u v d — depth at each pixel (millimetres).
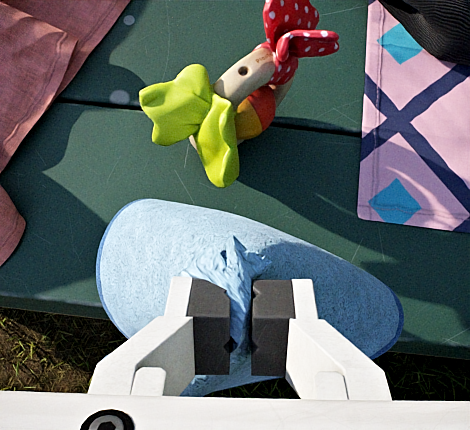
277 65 286
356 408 93
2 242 321
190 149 346
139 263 214
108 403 93
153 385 106
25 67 343
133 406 93
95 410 91
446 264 336
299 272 168
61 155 342
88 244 330
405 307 329
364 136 351
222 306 129
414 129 353
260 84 287
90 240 331
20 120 338
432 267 335
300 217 339
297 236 336
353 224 339
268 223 337
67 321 868
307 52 285
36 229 331
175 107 278
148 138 346
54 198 336
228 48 362
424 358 877
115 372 109
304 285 136
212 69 358
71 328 854
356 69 363
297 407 93
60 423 89
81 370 852
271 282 137
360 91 359
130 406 93
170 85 279
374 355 230
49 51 336
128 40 361
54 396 94
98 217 334
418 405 94
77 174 339
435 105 358
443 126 355
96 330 867
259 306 129
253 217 338
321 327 123
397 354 876
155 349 115
